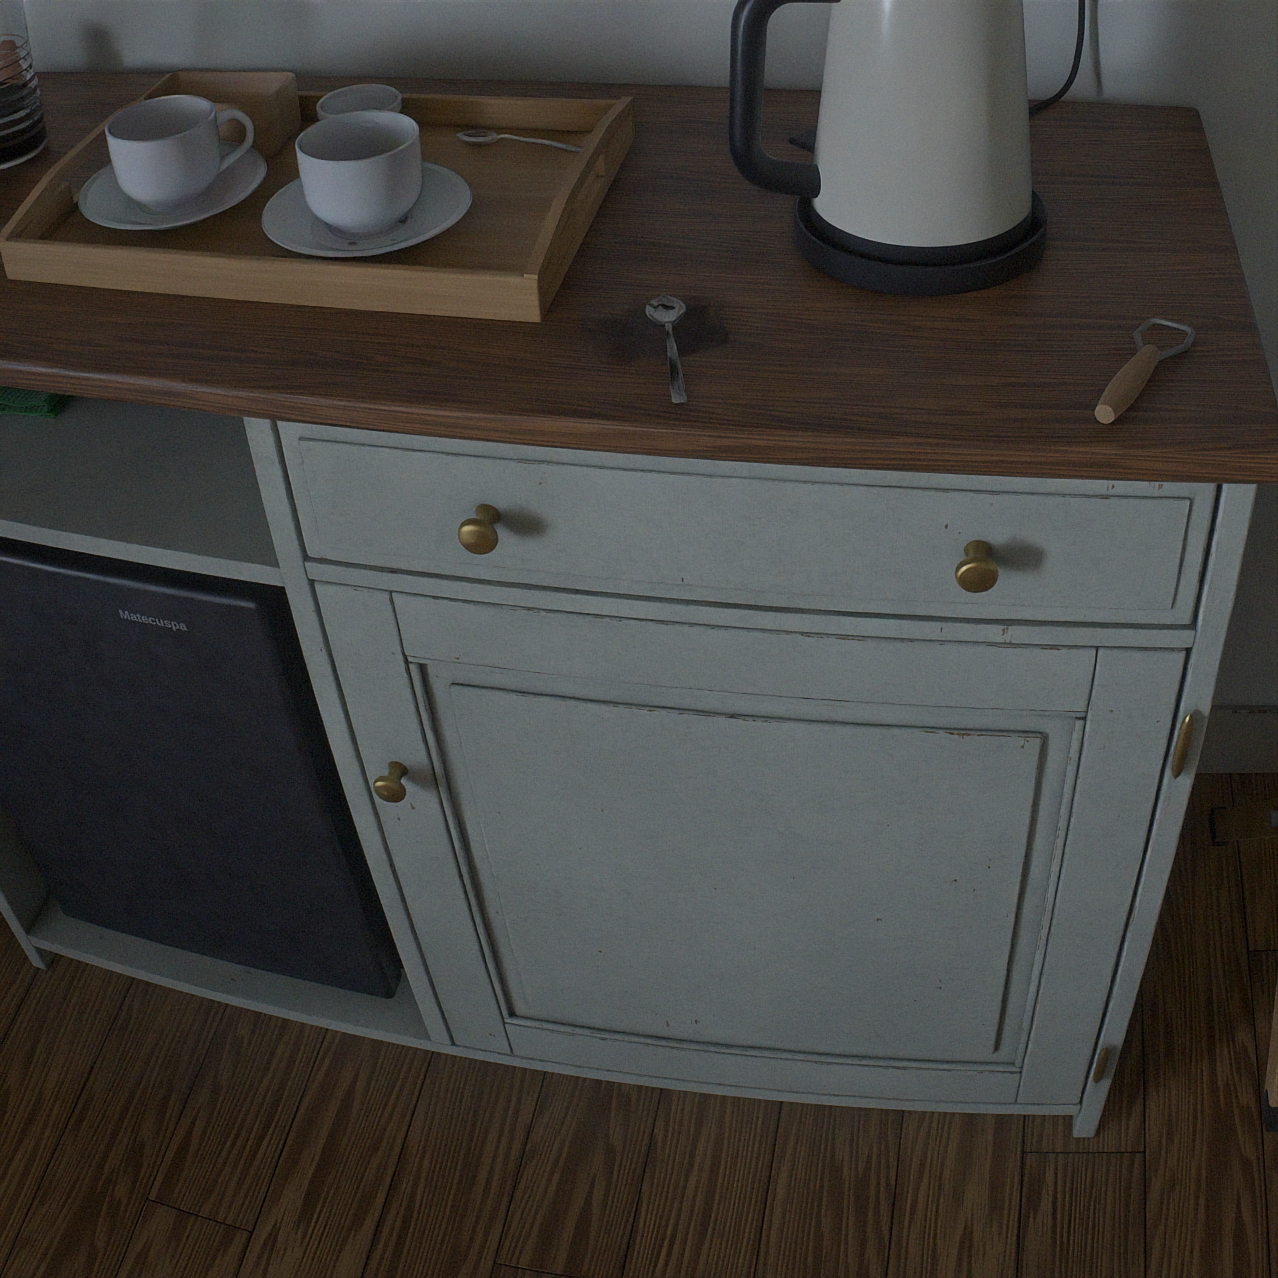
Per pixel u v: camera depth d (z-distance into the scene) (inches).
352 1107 50.58
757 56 40.59
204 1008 54.12
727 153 49.62
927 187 40.68
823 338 39.62
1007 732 40.60
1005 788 41.45
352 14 56.32
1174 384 37.54
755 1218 47.21
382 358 38.54
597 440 36.50
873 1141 50.57
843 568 38.08
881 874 43.66
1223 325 40.02
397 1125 50.05
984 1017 46.84
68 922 54.25
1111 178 47.98
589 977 47.92
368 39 56.70
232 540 41.72
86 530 41.61
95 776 48.38
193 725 46.04
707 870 44.37
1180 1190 47.54
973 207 41.12
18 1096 47.84
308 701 46.21
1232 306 40.89
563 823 44.10
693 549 38.31
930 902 44.09
